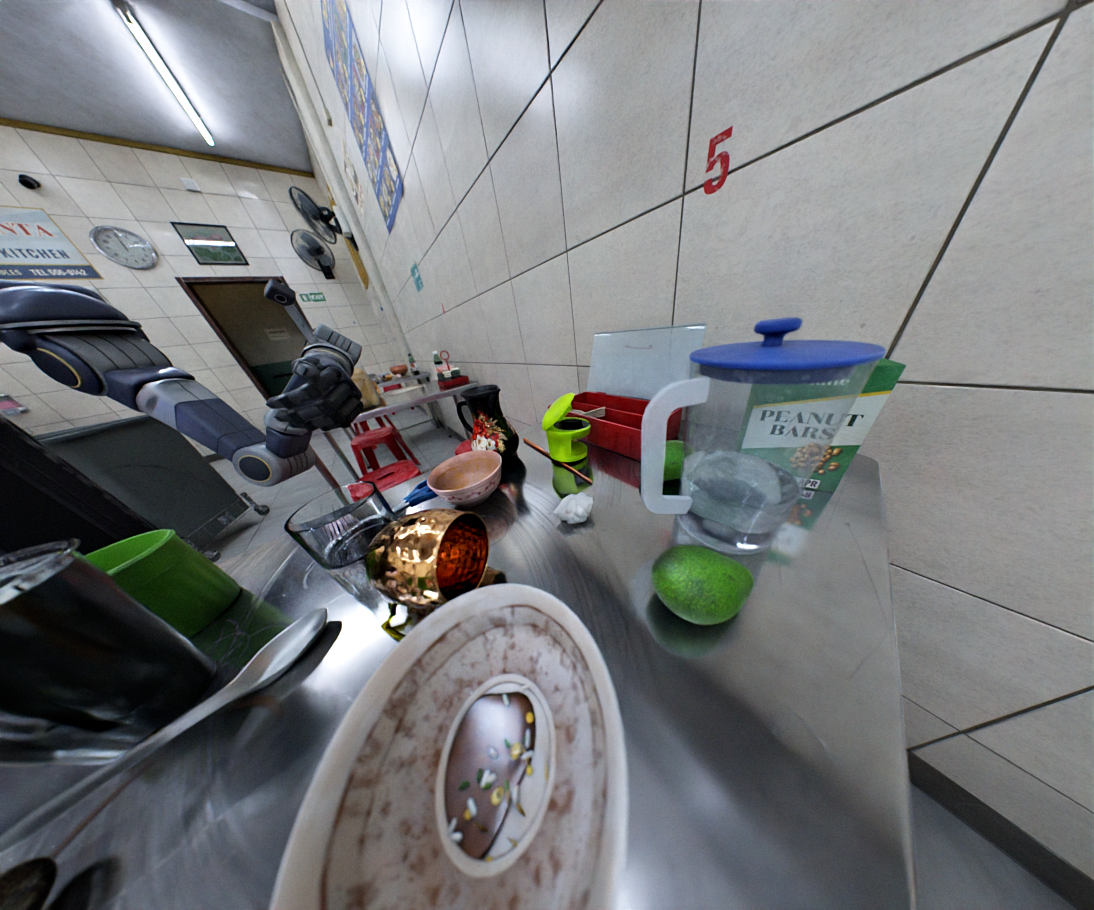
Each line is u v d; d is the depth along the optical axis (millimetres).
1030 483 257
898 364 212
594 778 112
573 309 661
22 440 397
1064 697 295
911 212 248
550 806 115
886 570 200
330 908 84
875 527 236
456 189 838
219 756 152
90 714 139
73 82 1707
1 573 140
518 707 151
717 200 357
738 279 377
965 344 254
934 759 430
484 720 148
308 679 185
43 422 2297
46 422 2307
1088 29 168
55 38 1483
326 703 170
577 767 121
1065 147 187
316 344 355
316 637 207
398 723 135
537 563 255
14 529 396
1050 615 279
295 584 270
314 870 87
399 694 140
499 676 165
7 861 125
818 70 253
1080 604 262
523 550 273
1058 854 353
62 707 131
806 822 108
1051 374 226
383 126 1051
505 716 148
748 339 399
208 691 186
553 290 687
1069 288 206
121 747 153
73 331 362
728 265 379
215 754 153
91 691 139
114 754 152
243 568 303
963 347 256
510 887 97
